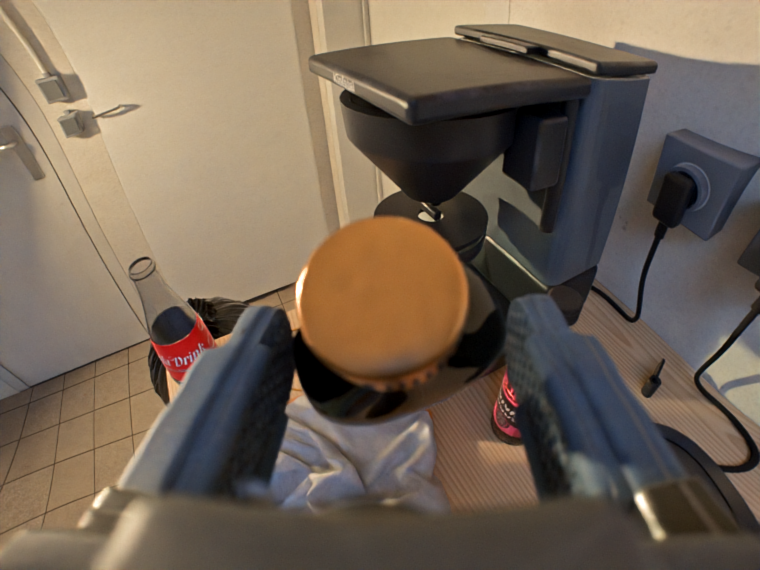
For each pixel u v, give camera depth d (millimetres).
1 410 1402
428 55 268
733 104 274
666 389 391
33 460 1226
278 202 1584
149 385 1507
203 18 1016
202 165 1338
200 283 1637
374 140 258
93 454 1255
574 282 390
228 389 77
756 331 317
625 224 453
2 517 1081
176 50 1041
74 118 981
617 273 494
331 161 1582
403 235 72
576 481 62
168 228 1417
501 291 462
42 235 1170
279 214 1620
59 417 1375
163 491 52
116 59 963
